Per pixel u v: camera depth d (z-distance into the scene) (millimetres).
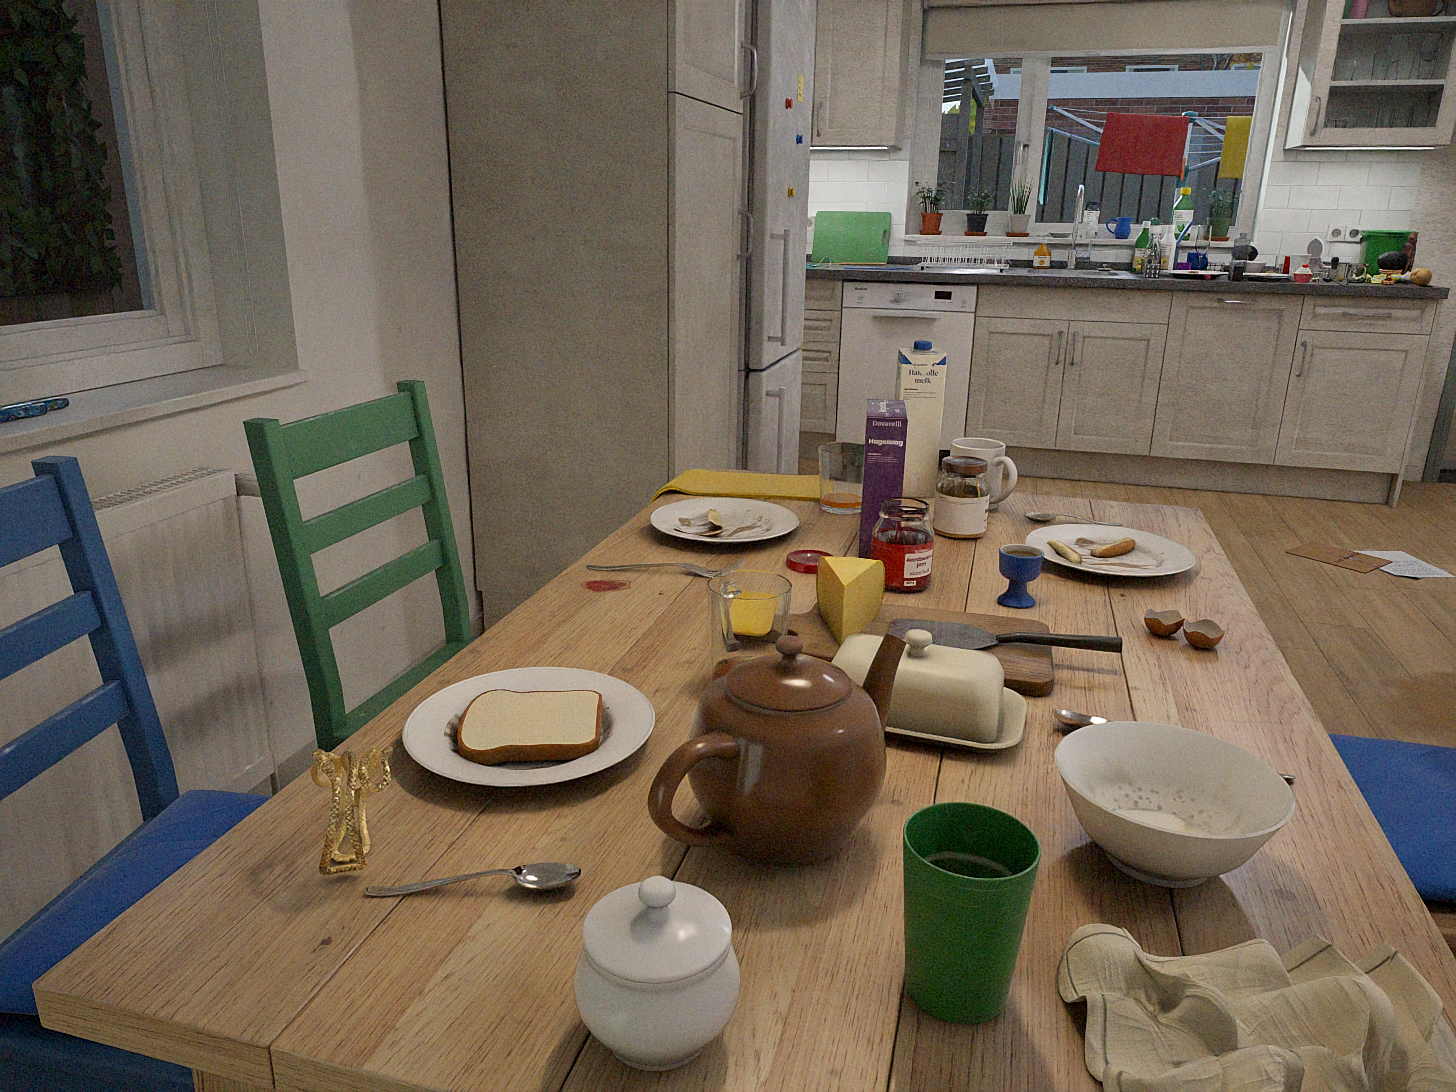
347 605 1499
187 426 1815
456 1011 574
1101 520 1503
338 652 2304
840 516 1503
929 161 5192
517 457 2716
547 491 2721
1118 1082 512
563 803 774
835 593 1032
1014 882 535
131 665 1209
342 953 617
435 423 2601
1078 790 677
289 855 708
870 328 4730
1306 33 4374
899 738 872
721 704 693
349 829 662
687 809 769
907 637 886
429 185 2470
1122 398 4531
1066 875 699
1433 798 1242
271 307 2060
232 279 2066
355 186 2201
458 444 2720
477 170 2515
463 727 838
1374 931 649
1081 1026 570
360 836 724
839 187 5152
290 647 2143
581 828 744
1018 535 1428
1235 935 644
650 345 2525
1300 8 4421
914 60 4890
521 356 2628
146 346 1950
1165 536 1434
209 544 1761
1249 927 651
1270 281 4283
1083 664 1025
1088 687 976
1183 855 645
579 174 2449
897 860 713
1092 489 4597
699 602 1170
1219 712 931
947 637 1034
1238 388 4392
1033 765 837
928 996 572
